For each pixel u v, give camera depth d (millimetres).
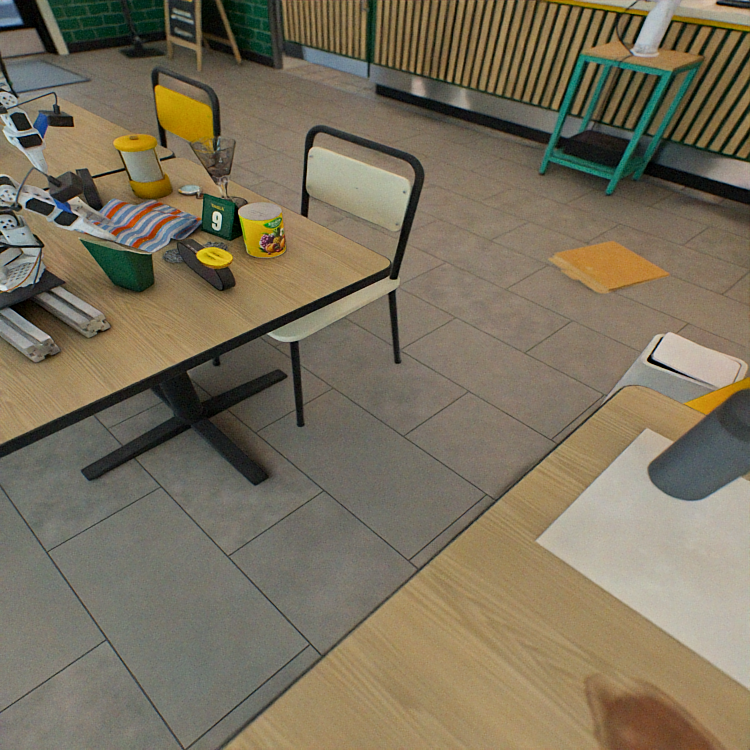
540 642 508
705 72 2433
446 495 1397
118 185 1217
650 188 2817
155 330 838
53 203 791
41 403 720
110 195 1179
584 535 589
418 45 3368
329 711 463
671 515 610
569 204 2660
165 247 1022
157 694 1047
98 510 1343
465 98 3369
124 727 1006
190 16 4031
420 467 1461
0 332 781
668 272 2216
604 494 629
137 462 1454
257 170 2884
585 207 2639
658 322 1963
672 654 502
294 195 2671
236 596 1191
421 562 1259
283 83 4074
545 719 462
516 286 2117
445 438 1538
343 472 1444
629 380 1405
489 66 3113
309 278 954
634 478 646
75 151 1356
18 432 682
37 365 774
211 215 1038
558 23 2713
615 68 2662
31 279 847
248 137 3237
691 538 589
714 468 552
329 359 1777
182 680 1066
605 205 2660
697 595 542
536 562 567
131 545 1276
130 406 1604
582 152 2730
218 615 1160
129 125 3346
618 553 574
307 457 1478
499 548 578
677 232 2470
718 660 497
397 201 1259
